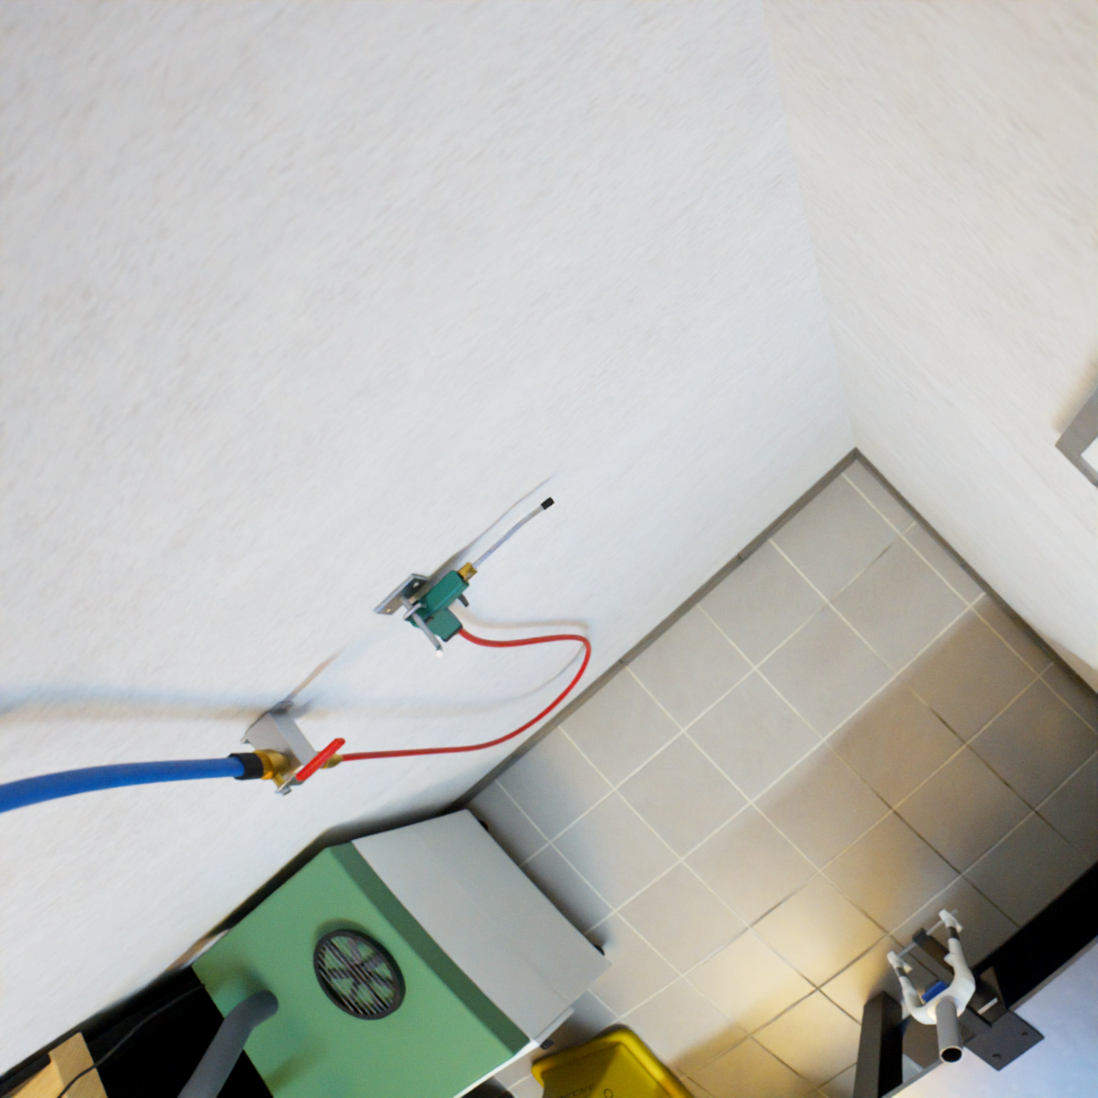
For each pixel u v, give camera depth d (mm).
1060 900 1868
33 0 290
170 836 946
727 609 2277
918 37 572
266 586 772
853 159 827
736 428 1503
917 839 2126
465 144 601
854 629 2266
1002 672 2237
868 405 1709
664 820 2132
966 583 2295
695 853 2110
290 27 427
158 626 661
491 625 1328
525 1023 1430
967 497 1585
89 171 371
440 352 749
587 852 2103
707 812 2140
